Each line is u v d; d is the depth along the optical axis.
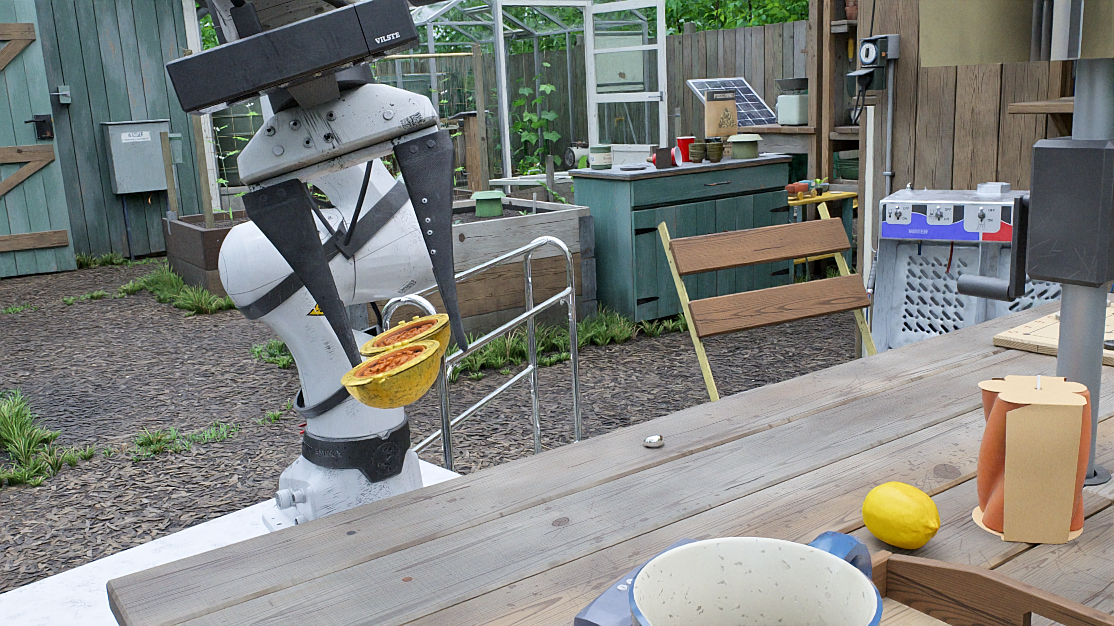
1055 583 0.757
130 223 7.442
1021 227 0.955
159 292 5.912
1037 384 0.836
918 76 3.045
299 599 0.789
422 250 1.091
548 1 9.259
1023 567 0.784
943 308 2.466
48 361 4.584
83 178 7.211
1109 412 1.119
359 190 1.071
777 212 4.924
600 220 4.603
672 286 4.597
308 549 0.876
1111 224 0.869
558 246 2.336
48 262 7.011
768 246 1.959
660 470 1.015
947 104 2.981
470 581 0.804
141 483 3.046
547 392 3.751
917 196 2.360
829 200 5.181
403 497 0.979
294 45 0.497
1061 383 0.848
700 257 1.887
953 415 1.139
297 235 0.563
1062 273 0.904
